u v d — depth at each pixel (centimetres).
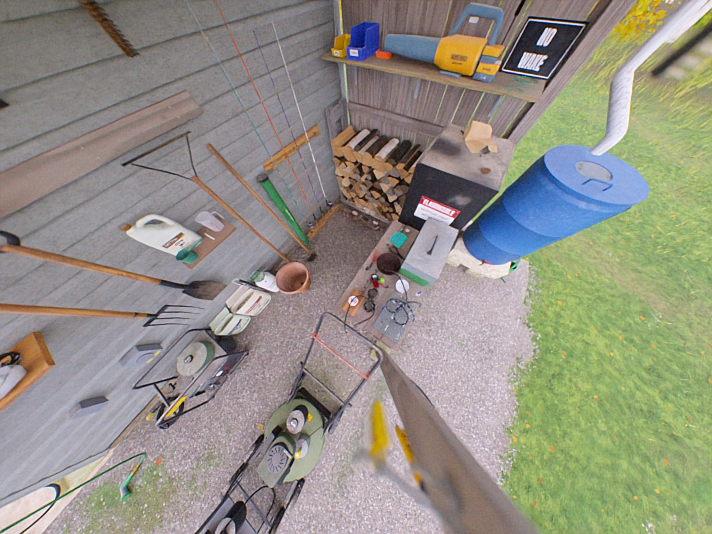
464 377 151.5
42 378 81.9
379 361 79.4
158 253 98.3
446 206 93.4
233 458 131.9
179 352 144.1
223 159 99.5
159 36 64.3
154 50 65.3
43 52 49.3
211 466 130.1
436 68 101.1
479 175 76.5
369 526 114.4
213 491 123.9
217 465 130.3
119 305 94.4
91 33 53.7
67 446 105.2
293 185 162.4
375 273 107.6
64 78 54.0
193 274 122.2
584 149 95.2
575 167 88.7
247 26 83.3
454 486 22.4
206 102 85.2
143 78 65.9
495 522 16.5
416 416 39.8
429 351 161.6
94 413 109.9
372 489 122.3
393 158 145.2
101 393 107.7
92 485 126.6
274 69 102.9
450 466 24.5
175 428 141.1
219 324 153.7
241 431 139.2
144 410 142.9
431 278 87.5
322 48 121.0
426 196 95.9
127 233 78.3
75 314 73.9
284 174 147.2
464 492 20.8
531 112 100.0
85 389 99.5
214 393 148.5
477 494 19.4
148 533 115.3
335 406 145.2
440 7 91.7
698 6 55.4
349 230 229.2
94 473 129.6
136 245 88.5
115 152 67.6
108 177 70.5
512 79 90.5
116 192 74.5
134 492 124.5
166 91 72.6
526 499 116.5
